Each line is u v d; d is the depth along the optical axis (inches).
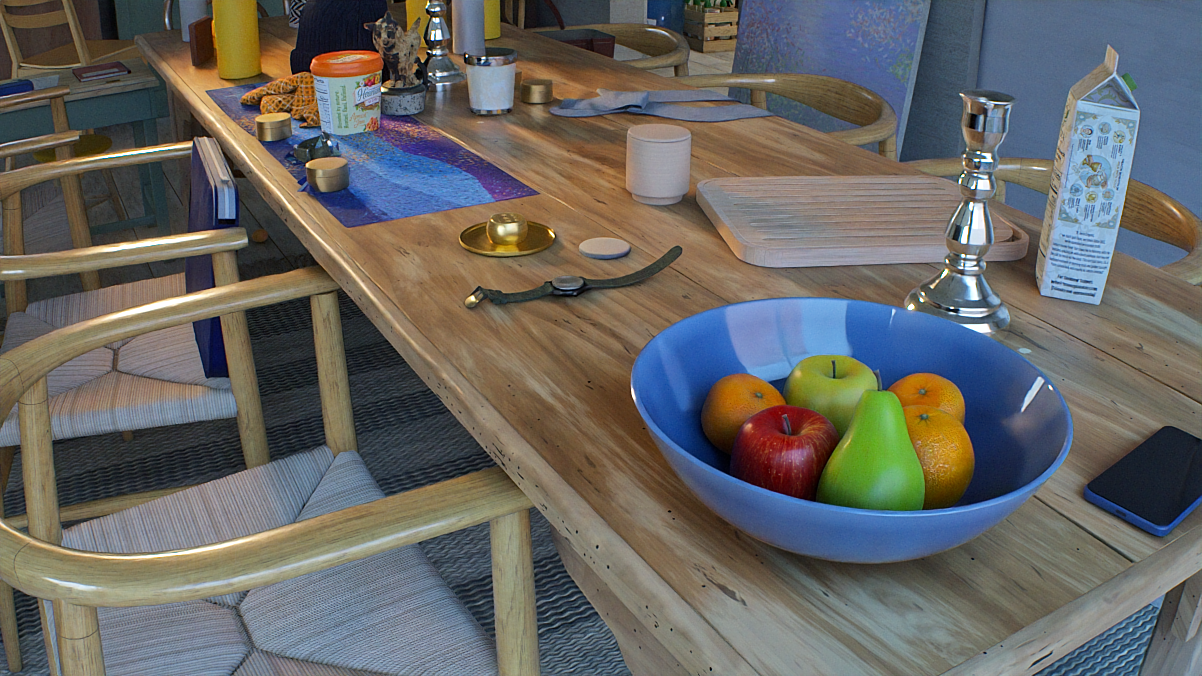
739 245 45.30
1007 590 25.82
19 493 80.95
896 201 50.90
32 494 44.93
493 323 39.56
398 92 66.71
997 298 38.91
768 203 50.07
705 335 31.83
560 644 67.40
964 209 37.68
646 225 49.22
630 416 33.55
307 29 72.77
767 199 50.43
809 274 44.20
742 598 25.73
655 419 28.33
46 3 169.80
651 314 40.39
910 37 131.91
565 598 71.62
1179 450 30.98
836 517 23.02
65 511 59.48
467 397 34.80
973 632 24.45
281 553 30.95
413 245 46.72
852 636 24.44
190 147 71.26
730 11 247.79
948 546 24.43
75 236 79.32
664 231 48.53
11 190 66.02
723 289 42.64
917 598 25.64
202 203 60.20
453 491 34.02
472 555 75.75
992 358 30.31
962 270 38.37
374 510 33.00
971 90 36.76
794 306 32.92
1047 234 41.80
